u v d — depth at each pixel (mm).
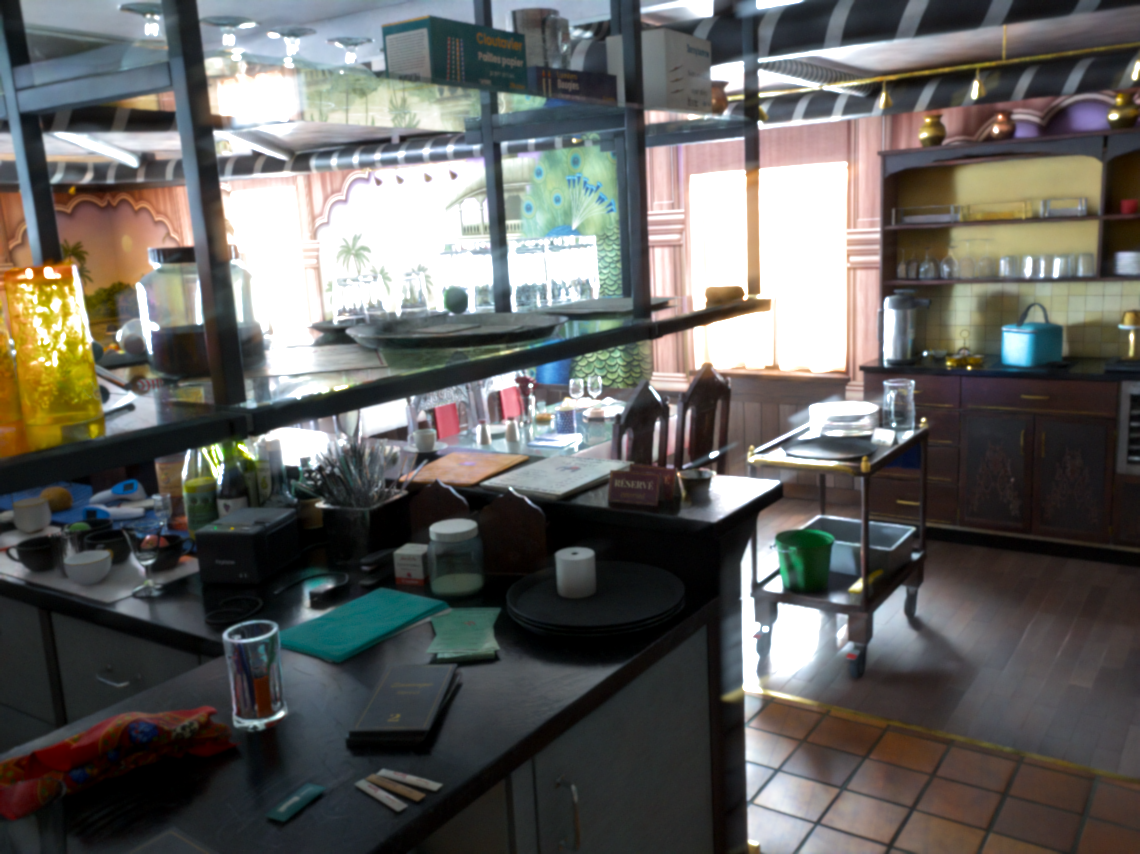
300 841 1312
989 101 4827
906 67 4863
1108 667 3701
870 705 3497
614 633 1853
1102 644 3890
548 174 6598
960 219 5015
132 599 2237
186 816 1385
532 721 1589
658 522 2103
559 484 2326
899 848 2726
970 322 5264
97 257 9347
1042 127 4944
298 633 1973
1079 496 4675
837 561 4031
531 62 1875
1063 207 4926
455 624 1959
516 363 1463
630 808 1883
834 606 3690
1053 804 2890
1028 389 4711
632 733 1871
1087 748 3171
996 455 4844
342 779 1453
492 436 4628
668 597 2013
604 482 2382
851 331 5662
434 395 4844
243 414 1077
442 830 1682
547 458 2591
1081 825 2794
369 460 2436
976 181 5121
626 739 1854
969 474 4932
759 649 3870
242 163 7305
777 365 6114
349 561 2366
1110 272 4868
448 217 7141
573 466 2491
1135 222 4773
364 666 1824
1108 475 4594
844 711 3462
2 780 1442
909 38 2811
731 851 2276
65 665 2397
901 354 5106
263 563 2287
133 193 9134
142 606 2190
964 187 5157
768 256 5988
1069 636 3973
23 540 2490
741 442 6179
